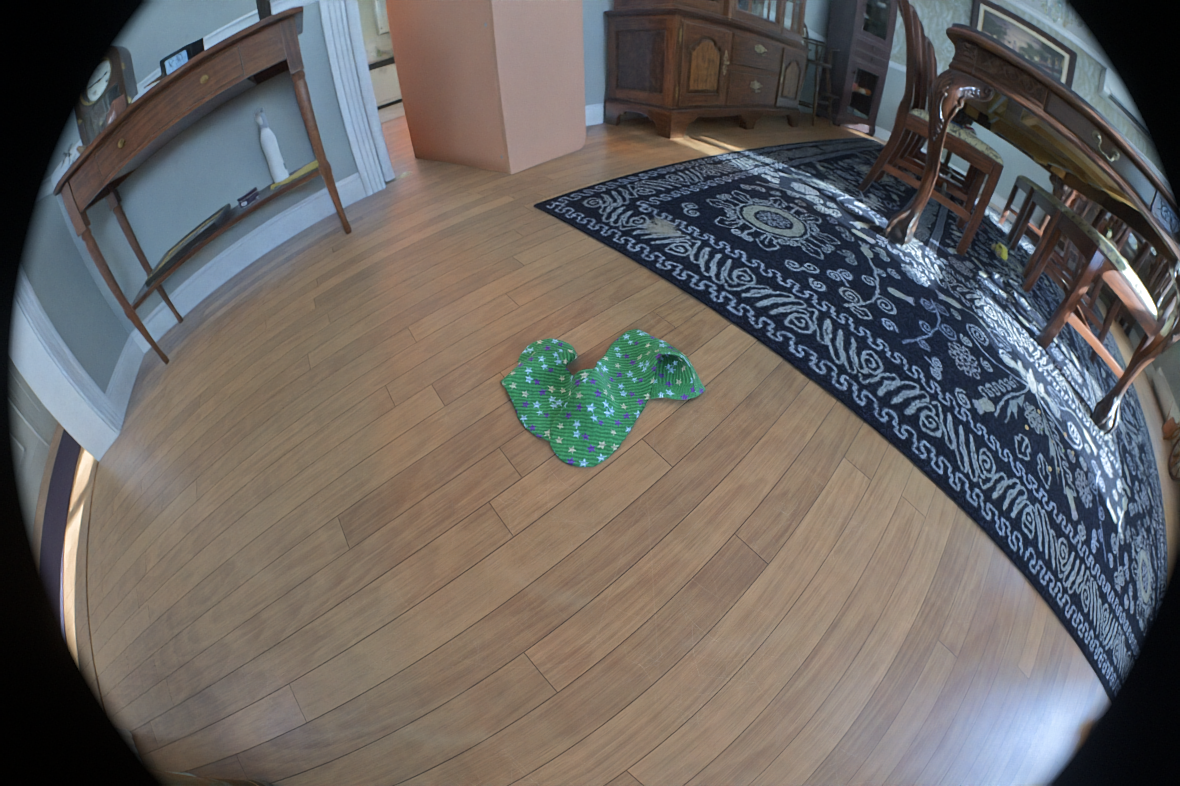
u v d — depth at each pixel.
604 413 0.486
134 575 0.228
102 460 0.355
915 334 0.618
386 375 0.559
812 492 0.425
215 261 0.805
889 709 0.228
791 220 0.911
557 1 0.789
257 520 0.376
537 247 0.794
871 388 0.526
